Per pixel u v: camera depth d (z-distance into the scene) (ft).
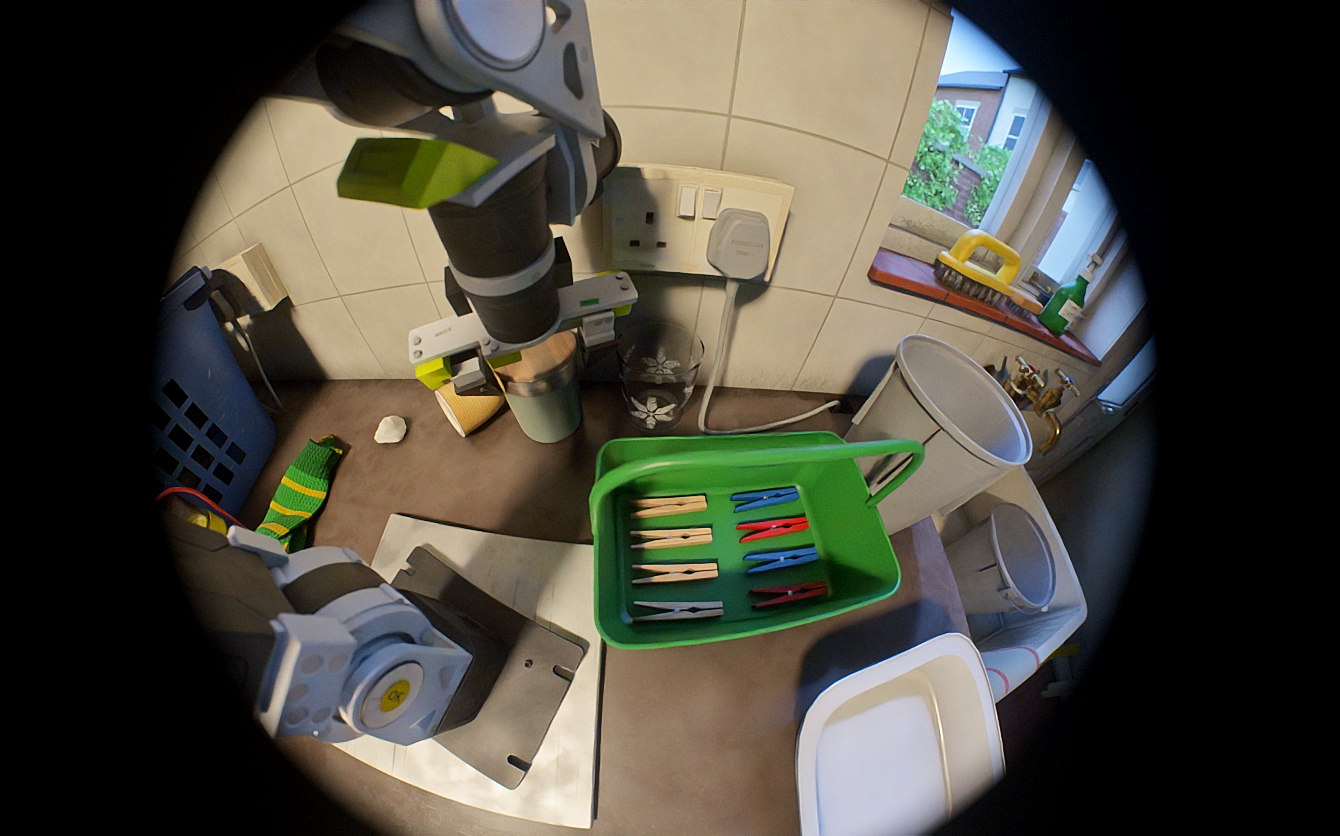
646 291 0.986
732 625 0.638
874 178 0.640
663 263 0.796
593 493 0.469
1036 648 0.717
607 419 1.177
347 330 1.010
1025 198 0.770
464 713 0.419
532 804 0.358
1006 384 1.024
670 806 0.399
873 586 0.616
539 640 0.619
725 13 0.363
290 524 0.639
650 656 0.664
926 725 0.453
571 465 1.034
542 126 0.305
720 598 0.763
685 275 0.940
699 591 0.775
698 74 0.490
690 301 1.015
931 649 0.500
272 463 0.854
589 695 0.563
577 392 1.008
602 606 0.555
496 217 0.321
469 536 0.800
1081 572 1.984
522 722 0.480
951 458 0.542
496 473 0.987
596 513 0.519
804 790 0.328
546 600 0.712
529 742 0.450
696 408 1.241
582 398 1.240
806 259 0.873
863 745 0.457
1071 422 1.647
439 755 0.393
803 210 0.751
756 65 0.459
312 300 0.862
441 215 0.298
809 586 0.753
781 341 1.137
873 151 0.580
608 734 0.522
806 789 0.329
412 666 0.277
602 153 0.447
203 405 0.499
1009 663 0.713
